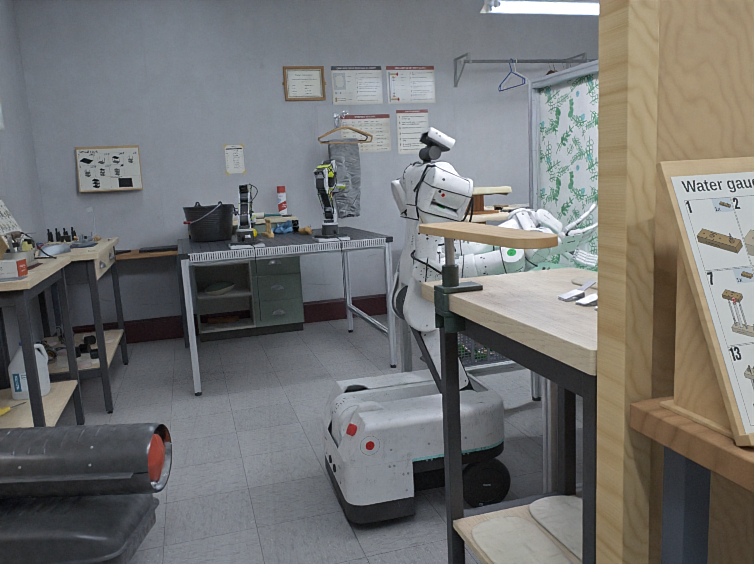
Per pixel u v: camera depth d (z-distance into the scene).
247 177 5.062
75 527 1.779
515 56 5.547
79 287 4.834
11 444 1.832
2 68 3.976
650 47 0.787
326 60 5.101
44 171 4.652
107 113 4.712
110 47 4.654
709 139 0.857
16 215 3.947
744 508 0.974
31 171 4.460
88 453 1.806
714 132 0.858
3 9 4.151
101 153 4.718
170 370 4.180
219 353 4.540
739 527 0.977
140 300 4.972
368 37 5.167
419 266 2.085
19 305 2.361
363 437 2.064
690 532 0.817
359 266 5.431
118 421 3.302
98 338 3.353
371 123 5.274
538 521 1.584
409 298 2.193
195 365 3.615
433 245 2.079
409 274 2.256
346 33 5.113
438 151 2.194
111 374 4.162
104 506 1.902
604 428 0.903
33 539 1.738
